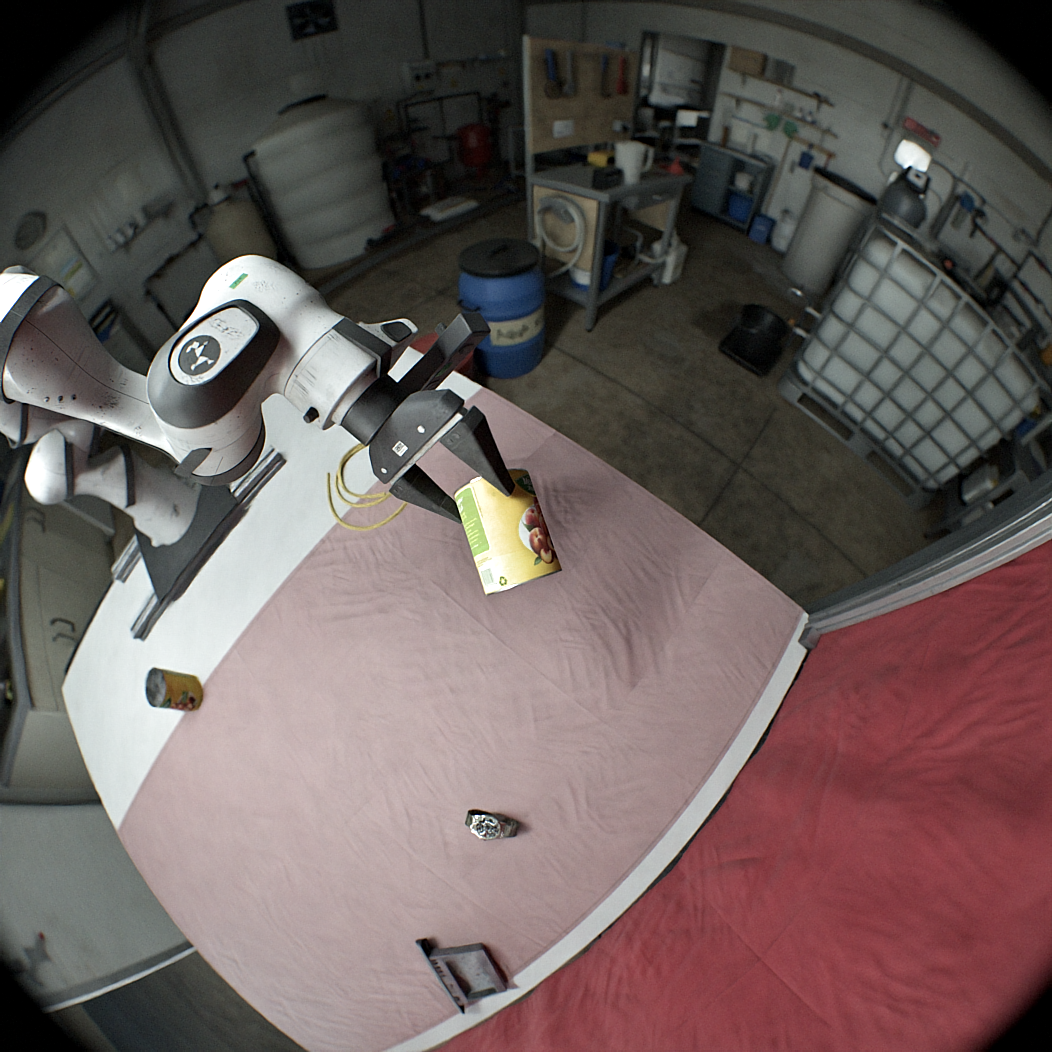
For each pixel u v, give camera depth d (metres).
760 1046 0.079
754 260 2.515
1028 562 0.171
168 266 1.757
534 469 0.703
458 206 2.692
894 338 1.109
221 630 0.590
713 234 2.679
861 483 1.644
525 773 0.514
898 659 0.331
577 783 0.507
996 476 1.138
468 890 0.438
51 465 0.283
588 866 0.454
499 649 0.586
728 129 1.823
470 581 0.627
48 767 0.477
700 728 0.532
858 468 1.680
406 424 0.291
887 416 1.421
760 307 1.784
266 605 0.610
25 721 0.392
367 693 0.558
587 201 1.268
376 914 0.409
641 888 0.434
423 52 1.591
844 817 0.247
